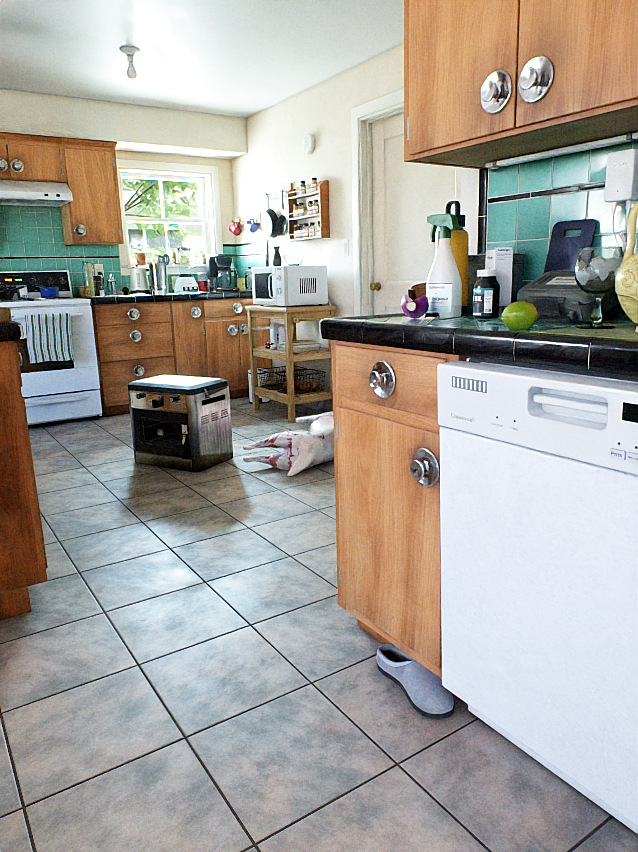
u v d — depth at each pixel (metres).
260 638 1.845
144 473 3.455
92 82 4.268
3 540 1.939
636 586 0.972
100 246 5.186
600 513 1.002
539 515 1.107
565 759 1.159
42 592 2.151
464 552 1.287
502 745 1.400
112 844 1.176
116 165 4.871
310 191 4.715
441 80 1.531
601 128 1.359
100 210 4.855
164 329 4.997
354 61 3.997
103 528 2.698
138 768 1.360
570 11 1.229
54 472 3.519
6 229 4.787
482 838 1.169
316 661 1.727
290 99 4.754
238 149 5.363
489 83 1.381
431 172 3.791
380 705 1.543
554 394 1.068
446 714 1.485
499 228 1.825
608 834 1.169
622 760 1.053
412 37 1.589
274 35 3.530
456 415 1.228
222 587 2.156
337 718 1.501
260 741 1.432
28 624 1.950
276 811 1.242
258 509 2.874
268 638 1.843
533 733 1.216
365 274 4.350
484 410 1.165
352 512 1.688
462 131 1.501
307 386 4.683
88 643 1.840
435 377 1.344
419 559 1.480
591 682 1.078
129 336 4.853
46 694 1.614
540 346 1.086
